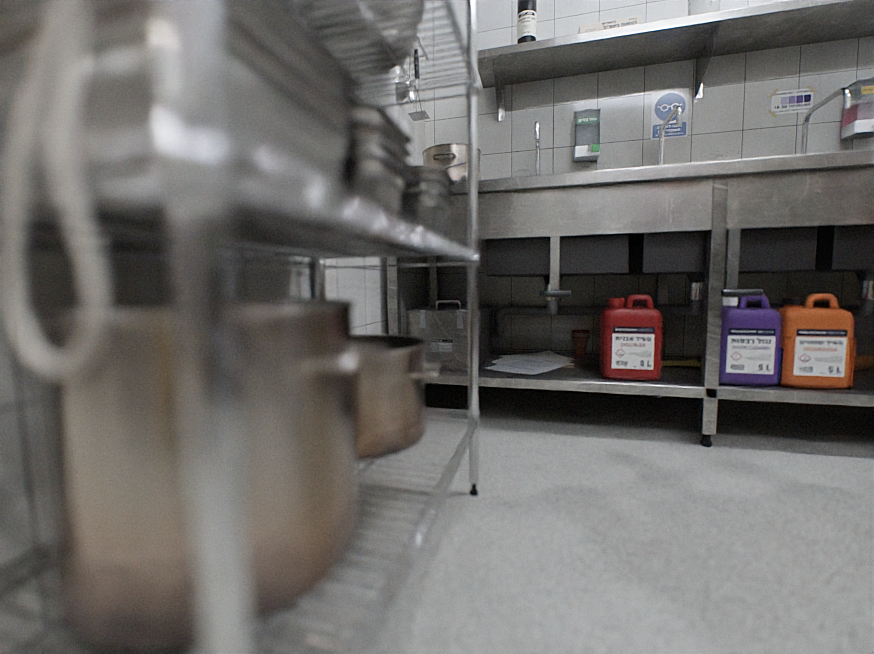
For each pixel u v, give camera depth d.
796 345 1.244
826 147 1.681
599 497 1.014
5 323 0.473
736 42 1.652
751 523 0.892
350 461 0.480
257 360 0.361
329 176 0.457
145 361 0.326
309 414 0.404
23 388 0.490
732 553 0.794
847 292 1.705
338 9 0.694
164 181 0.188
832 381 1.227
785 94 1.701
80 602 0.354
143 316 0.319
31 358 0.230
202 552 0.207
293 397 0.388
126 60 0.287
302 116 0.391
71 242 0.539
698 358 1.781
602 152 1.912
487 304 2.124
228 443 0.209
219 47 0.292
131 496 0.334
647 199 1.290
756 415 1.612
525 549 0.819
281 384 0.378
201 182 0.189
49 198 0.228
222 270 0.204
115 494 0.334
